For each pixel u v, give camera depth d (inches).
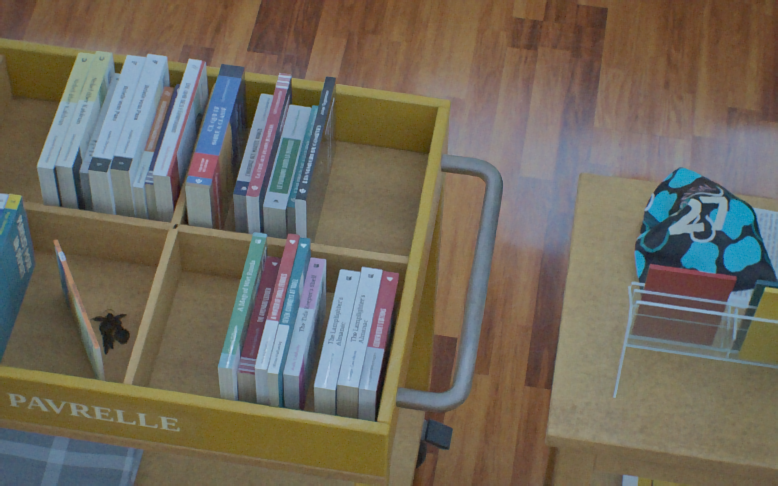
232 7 148.96
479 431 124.64
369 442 86.10
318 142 93.87
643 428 87.69
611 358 90.14
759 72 145.88
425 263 95.65
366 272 90.66
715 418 88.14
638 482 111.02
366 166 100.48
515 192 137.68
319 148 93.86
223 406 86.02
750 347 85.30
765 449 87.13
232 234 93.08
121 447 113.70
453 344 129.01
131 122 94.67
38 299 94.45
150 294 90.65
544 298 131.67
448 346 128.90
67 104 95.33
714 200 93.48
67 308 94.14
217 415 86.42
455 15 149.00
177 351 92.66
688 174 96.61
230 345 86.24
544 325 130.21
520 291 132.00
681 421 87.99
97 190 93.83
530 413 125.63
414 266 91.36
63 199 94.87
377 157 100.90
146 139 95.55
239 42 146.56
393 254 96.79
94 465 112.94
